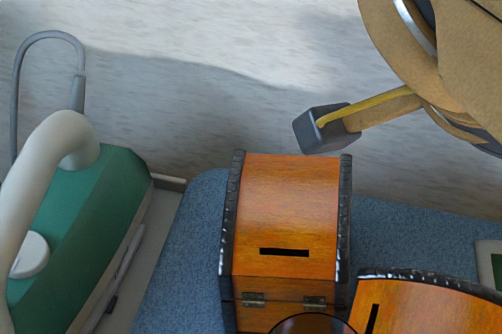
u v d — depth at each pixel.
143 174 0.875
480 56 0.281
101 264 0.823
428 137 0.868
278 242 0.739
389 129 0.874
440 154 0.879
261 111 0.902
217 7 0.826
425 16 0.318
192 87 0.904
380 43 0.326
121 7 0.856
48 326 0.774
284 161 0.795
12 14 0.899
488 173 0.880
